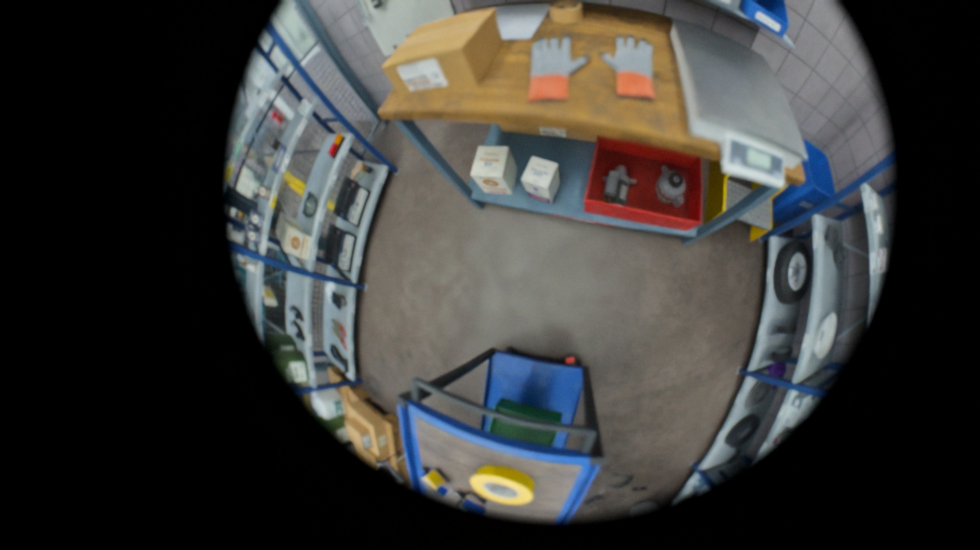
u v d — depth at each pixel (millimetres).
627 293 1104
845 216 518
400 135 1607
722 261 1111
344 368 685
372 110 1458
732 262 1100
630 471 526
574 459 217
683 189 986
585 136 1205
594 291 1121
